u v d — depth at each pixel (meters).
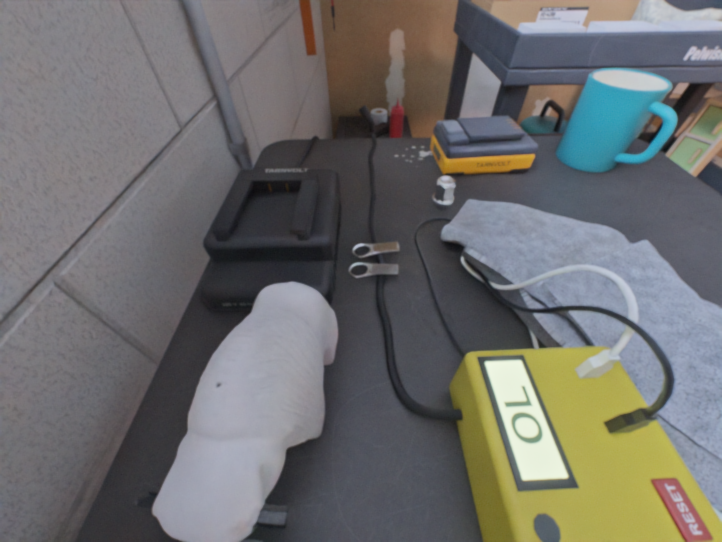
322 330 0.180
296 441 0.141
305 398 0.138
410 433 0.186
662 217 0.325
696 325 0.203
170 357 0.222
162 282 0.280
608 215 0.328
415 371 0.213
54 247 0.184
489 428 0.140
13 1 0.164
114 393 0.226
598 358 0.144
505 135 0.360
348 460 0.177
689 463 0.170
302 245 0.235
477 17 0.604
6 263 0.159
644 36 0.445
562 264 0.263
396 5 1.285
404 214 0.333
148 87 0.265
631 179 0.375
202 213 0.349
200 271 0.344
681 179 0.374
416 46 1.394
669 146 0.954
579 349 0.165
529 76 0.483
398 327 0.237
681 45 0.453
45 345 0.178
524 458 0.130
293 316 0.157
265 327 0.135
